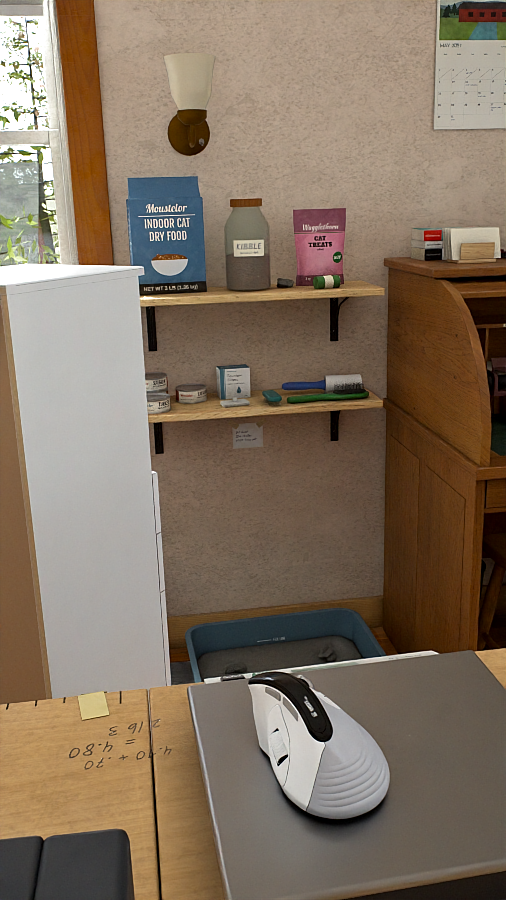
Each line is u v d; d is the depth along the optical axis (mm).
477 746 626
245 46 2179
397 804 569
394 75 2257
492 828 546
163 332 2351
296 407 2236
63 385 1414
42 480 1400
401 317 2288
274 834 546
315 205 2320
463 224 2400
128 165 2215
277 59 2200
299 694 577
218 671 2375
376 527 2625
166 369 2382
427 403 2134
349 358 2458
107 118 2175
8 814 632
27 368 1340
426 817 557
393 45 2236
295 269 2360
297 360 2435
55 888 369
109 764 685
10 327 1299
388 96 2270
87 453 1486
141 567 1664
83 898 363
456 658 744
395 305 2331
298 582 2635
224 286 2333
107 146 2193
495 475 1834
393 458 2444
